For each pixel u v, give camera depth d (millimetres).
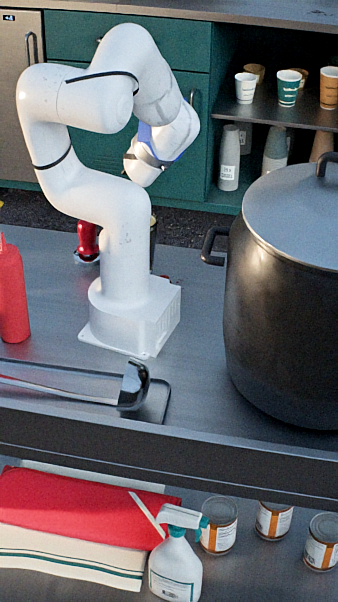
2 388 1273
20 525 1688
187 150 2872
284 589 1600
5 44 2749
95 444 1145
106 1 2615
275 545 1686
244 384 1224
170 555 1486
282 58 3233
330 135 2870
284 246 1059
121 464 1163
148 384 1207
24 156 3015
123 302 1320
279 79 2806
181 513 1424
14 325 1339
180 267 1544
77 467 1186
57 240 1607
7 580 1599
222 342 1377
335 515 1621
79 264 1538
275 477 1113
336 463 1073
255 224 1100
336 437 1211
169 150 1311
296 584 1609
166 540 1493
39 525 1682
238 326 1174
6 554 1648
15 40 2733
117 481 1813
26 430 1158
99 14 2624
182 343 1373
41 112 1106
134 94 1115
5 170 3069
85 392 1272
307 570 1636
